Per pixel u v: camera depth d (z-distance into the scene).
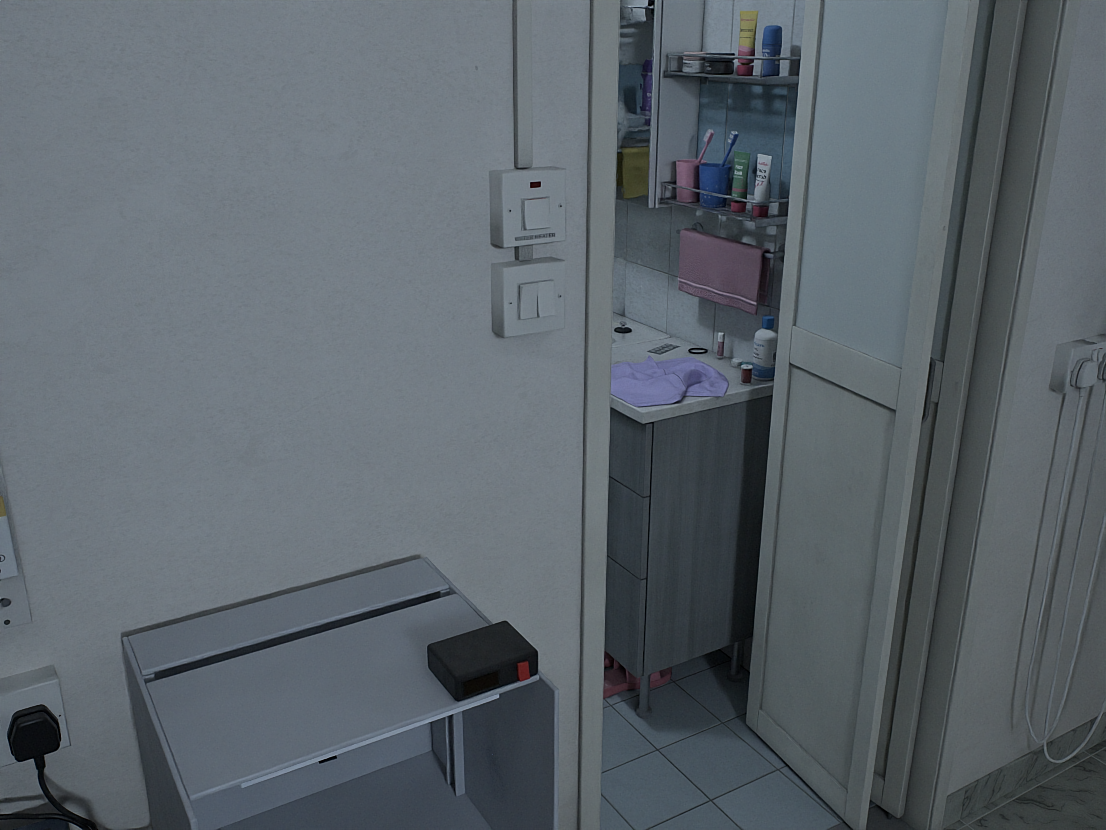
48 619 1.098
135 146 1.003
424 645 1.102
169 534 1.139
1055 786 2.353
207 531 1.161
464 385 1.277
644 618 2.433
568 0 1.193
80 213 0.996
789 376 2.182
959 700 2.090
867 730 2.106
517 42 1.164
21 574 1.048
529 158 1.215
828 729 2.240
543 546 1.420
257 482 1.174
